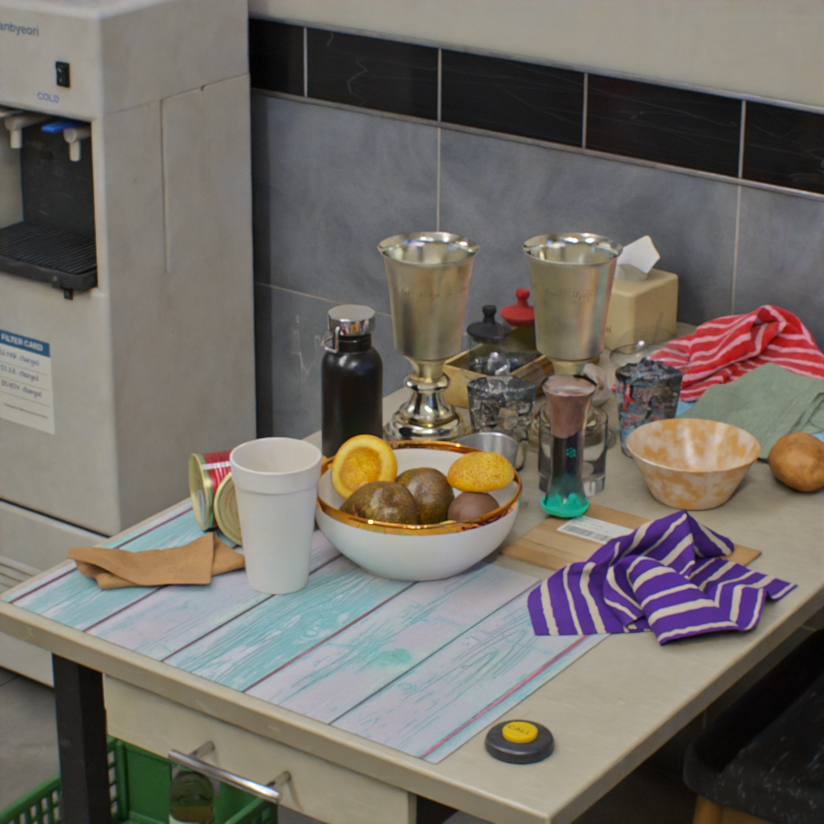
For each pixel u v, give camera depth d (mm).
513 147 3201
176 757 2145
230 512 2422
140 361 3321
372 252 3414
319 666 2175
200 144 3323
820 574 2374
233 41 3332
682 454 2607
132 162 3204
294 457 2338
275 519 2277
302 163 3441
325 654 2199
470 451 2466
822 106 2897
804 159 2931
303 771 2109
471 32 3191
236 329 3500
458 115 3240
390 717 2084
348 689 2133
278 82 3420
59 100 3156
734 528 2482
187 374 3422
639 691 2135
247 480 2264
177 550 2393
